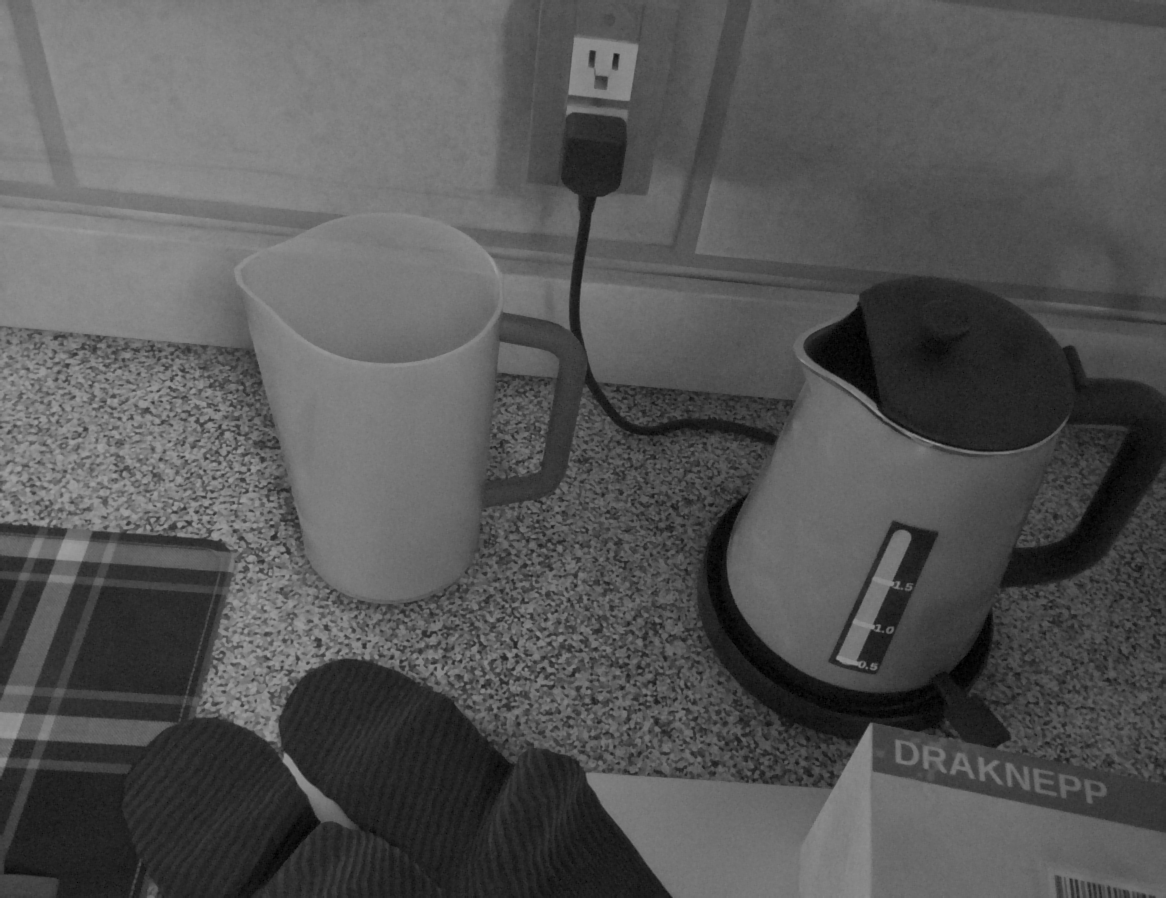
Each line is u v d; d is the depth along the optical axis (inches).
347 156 29.09
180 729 24.93
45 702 25.13
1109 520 26.04
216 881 22.91
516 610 28.19
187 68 27.40
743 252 31.13
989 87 27.57
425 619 27.72
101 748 24.61
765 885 24.40
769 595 26.11
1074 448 34.15
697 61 27.16
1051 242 30.83
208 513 28.97
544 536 29.74
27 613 26.46
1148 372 33.07
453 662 27.06
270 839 23.47
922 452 21.87
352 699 25.98
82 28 26.71
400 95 27.85
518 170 29.34
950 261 31.31
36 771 24.14
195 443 30.36
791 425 24.50
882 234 30.67
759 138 28.60
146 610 26.86
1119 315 32.66
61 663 25.76
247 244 30.23
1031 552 27.68
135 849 23.24
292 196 29.97
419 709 25.33
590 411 32.79
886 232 30.62
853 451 22.76
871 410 22.06
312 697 25.87
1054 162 29.04
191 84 27.70
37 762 24.26
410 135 28.64
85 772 24.24
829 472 23.45
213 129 28.57
